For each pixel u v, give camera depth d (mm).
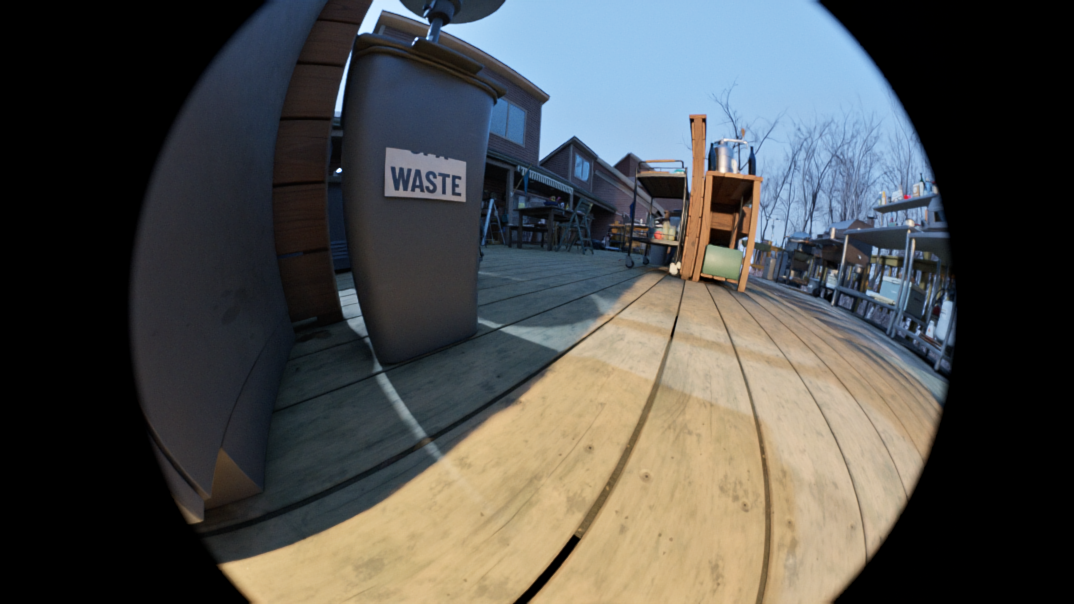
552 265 1419
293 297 258
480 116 225
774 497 74
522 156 6254
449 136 208
